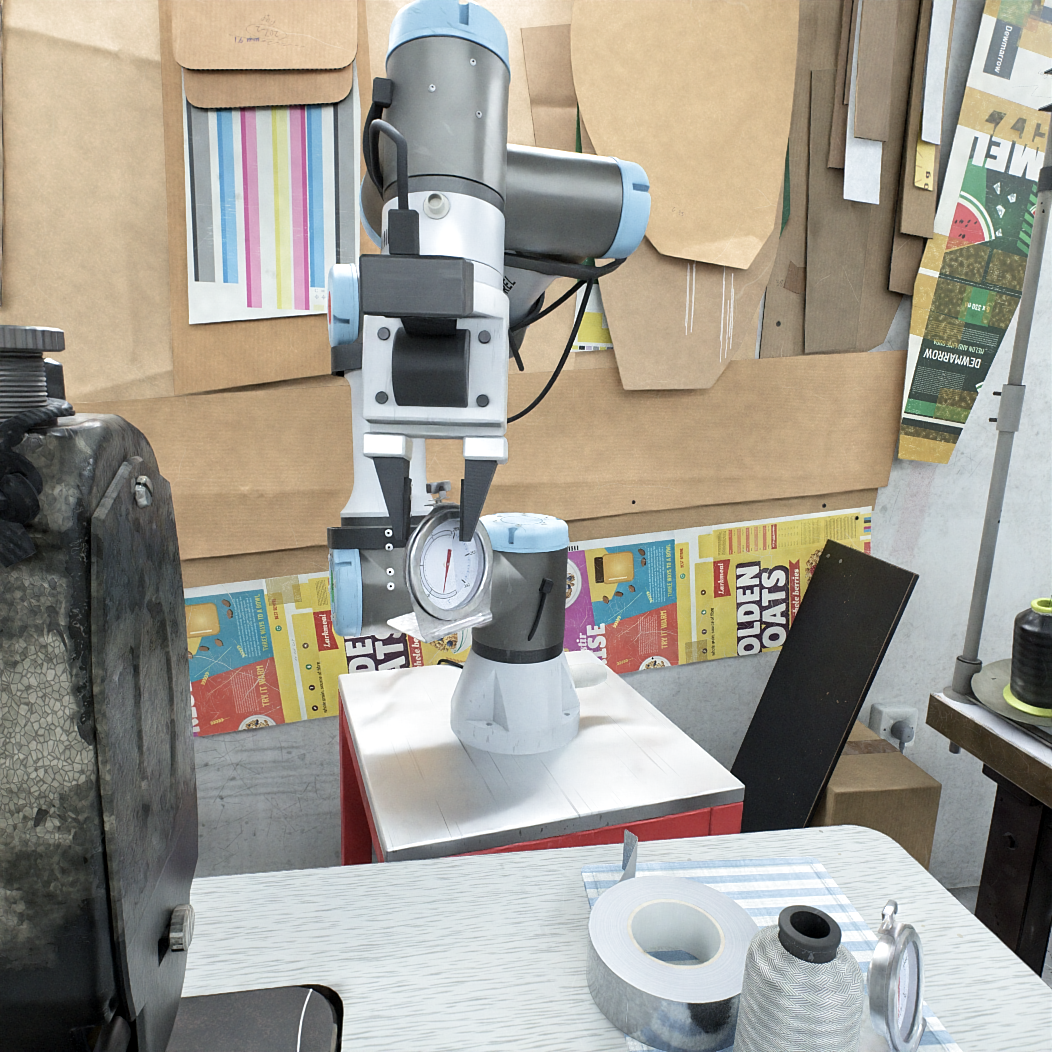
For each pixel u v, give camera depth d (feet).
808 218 4.309
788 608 4.825
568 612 4.570
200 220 3.720
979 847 5.566
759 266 4.224
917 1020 1.333
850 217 4.350
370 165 1.294
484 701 2.324
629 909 1.496
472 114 1.205
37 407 0.685
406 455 1.270
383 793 2.054
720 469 4.523
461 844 1.885
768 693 4.824
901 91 4.281
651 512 4.545
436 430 1.265
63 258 3.719
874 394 4.592
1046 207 2.471
